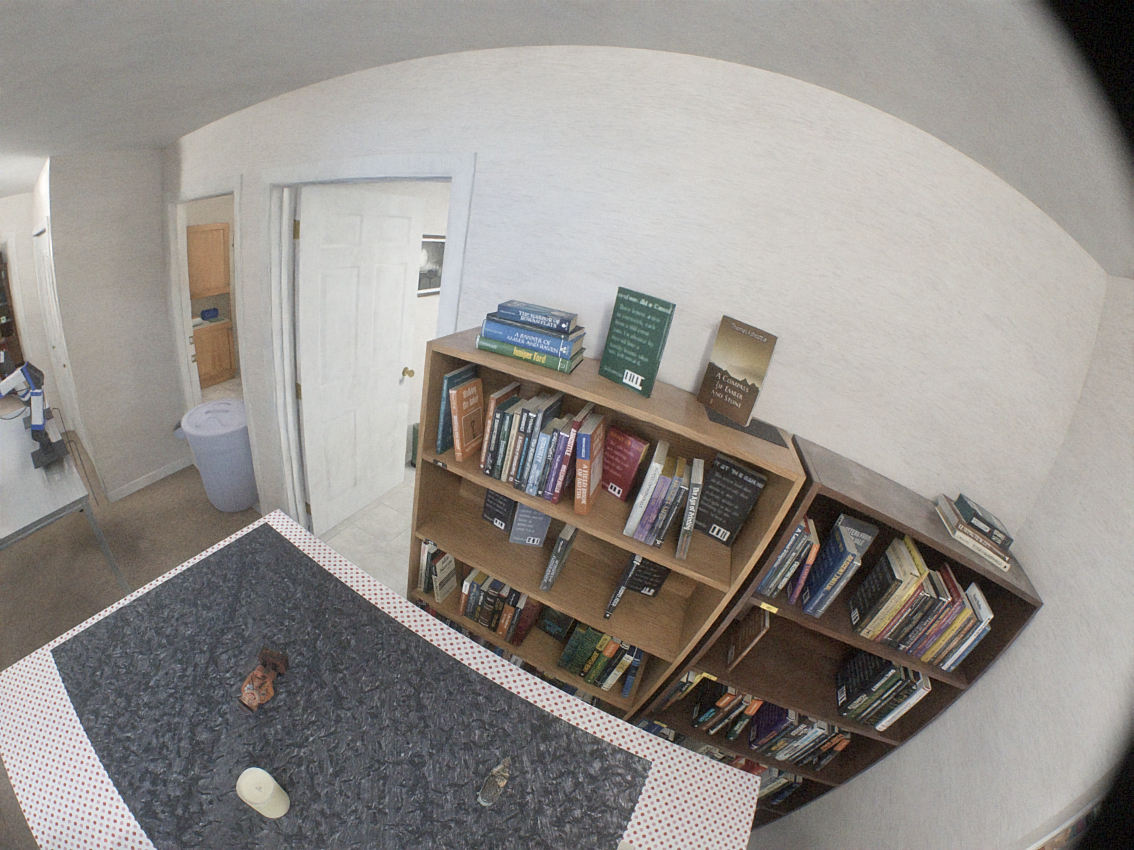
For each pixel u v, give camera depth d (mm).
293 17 625
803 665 840
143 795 540
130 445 2536
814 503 795
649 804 658
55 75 529
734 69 542
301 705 846
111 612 930
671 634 983
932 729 429
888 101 324
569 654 1153
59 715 610
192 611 1014
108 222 1822
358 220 1891
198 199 1887
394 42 814
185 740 691
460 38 771
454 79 914
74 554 2006
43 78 510
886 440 645
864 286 580
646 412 759
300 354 1937
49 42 364
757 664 869
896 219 466
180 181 1857
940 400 520
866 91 347
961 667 419
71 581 1828
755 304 762
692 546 885
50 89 594
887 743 565
